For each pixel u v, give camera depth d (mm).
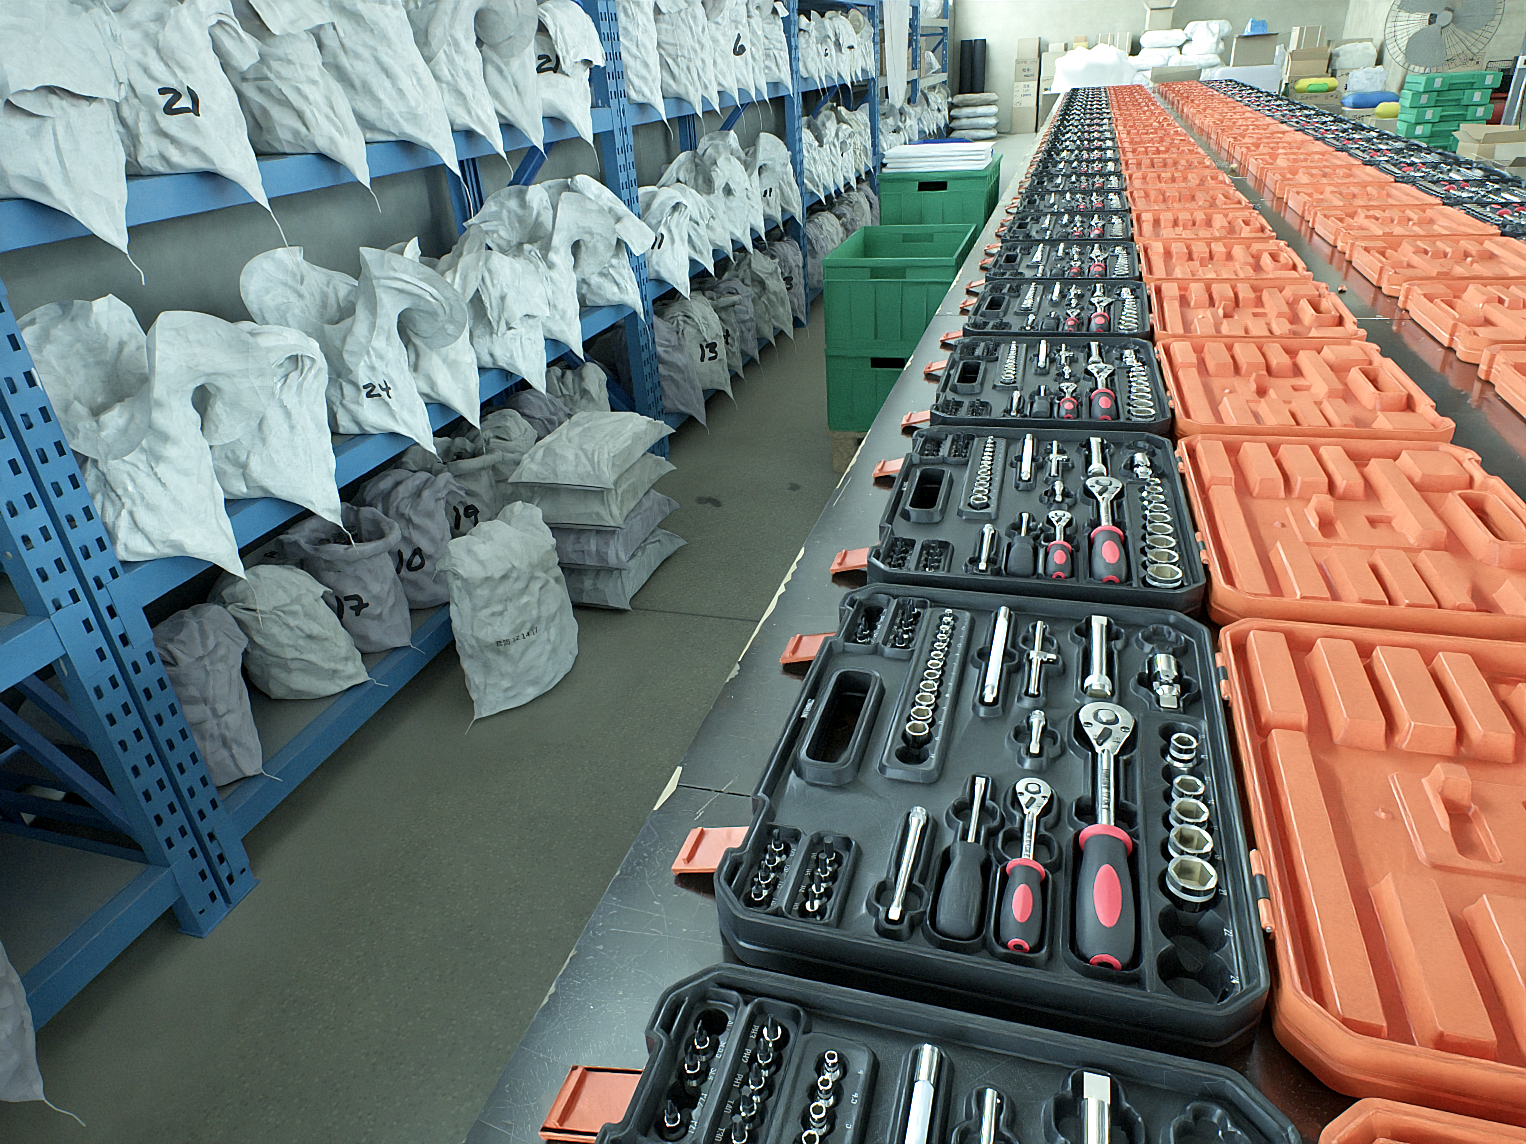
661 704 2157
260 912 1686
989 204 3767
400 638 2126
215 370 1488
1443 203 2690
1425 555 953
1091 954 568
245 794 1724
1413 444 1200
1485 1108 498
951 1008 586
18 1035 1273
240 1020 1492
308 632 1879
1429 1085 504
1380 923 598
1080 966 566
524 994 1501
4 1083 1257
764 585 2613
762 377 4305
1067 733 761
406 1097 1361
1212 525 1084
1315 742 752
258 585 1827
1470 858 645
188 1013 1509
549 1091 557
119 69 1282
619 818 1839
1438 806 673
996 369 1594
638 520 2549
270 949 1612
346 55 1799
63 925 1476
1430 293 1847
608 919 667
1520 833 651
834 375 3124
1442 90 7217
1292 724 750
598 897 1667
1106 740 734
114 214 1300
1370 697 761
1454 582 905
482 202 3188
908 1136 477
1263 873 605
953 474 1235
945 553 1048
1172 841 631
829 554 1130
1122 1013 544
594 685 2241
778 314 4400
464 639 2097
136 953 1621
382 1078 1390
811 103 7186
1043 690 803
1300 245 2498
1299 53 10369
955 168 3627
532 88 2283
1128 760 724
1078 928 587
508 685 2125
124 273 2149
